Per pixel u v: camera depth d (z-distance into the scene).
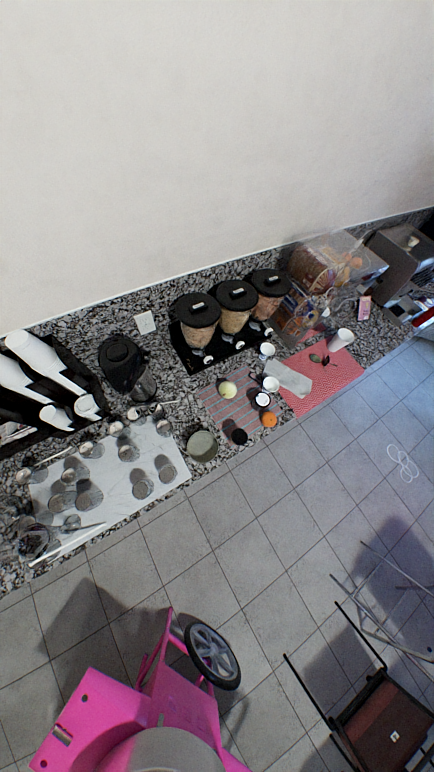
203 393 0.906
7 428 0.647
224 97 0.375
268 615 1.240
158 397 0.881
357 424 1.864
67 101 0.286
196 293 0.705
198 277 0.735
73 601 1.189
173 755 0.476
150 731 0.538
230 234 0.670
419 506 1.593
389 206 0.995
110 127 0.337
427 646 1.195
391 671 1.133
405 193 0.966
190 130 0.396
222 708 1.028
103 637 1.128
